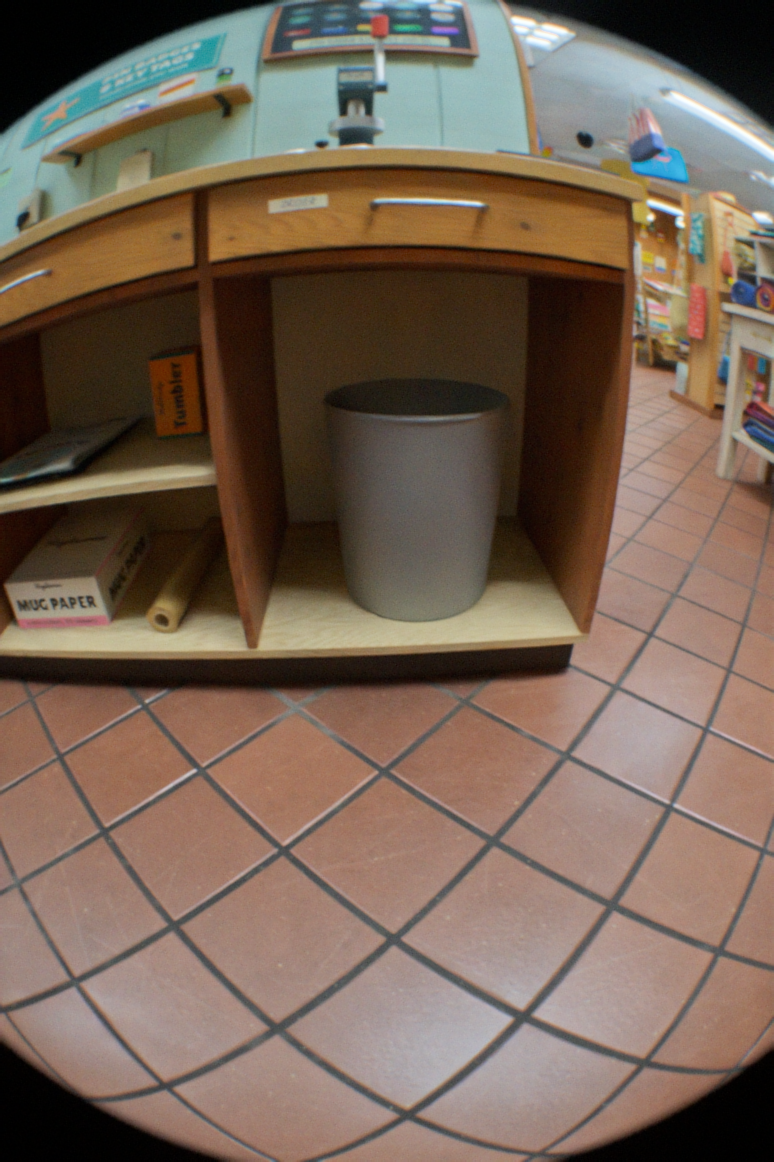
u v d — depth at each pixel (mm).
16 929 451
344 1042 412
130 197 445
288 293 975
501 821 702
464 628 912
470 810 722
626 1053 344
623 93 1841
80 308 547
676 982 423
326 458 1186
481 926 558
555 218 511
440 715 889
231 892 598
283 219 506
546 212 507
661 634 1050
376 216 512
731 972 401
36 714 851
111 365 1015
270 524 1026
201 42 474
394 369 1083
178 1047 367
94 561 910
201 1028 404
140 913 544
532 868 629
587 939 521
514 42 556
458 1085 349
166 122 676
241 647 874
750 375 2780
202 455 797
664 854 613
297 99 700
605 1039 375
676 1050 315
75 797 700
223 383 661
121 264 508
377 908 588
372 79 462
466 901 593
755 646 992
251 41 528
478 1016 441
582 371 782
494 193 495
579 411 821
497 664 964
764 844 578
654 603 1149
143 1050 345
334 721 880
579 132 3075
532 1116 280
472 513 833
